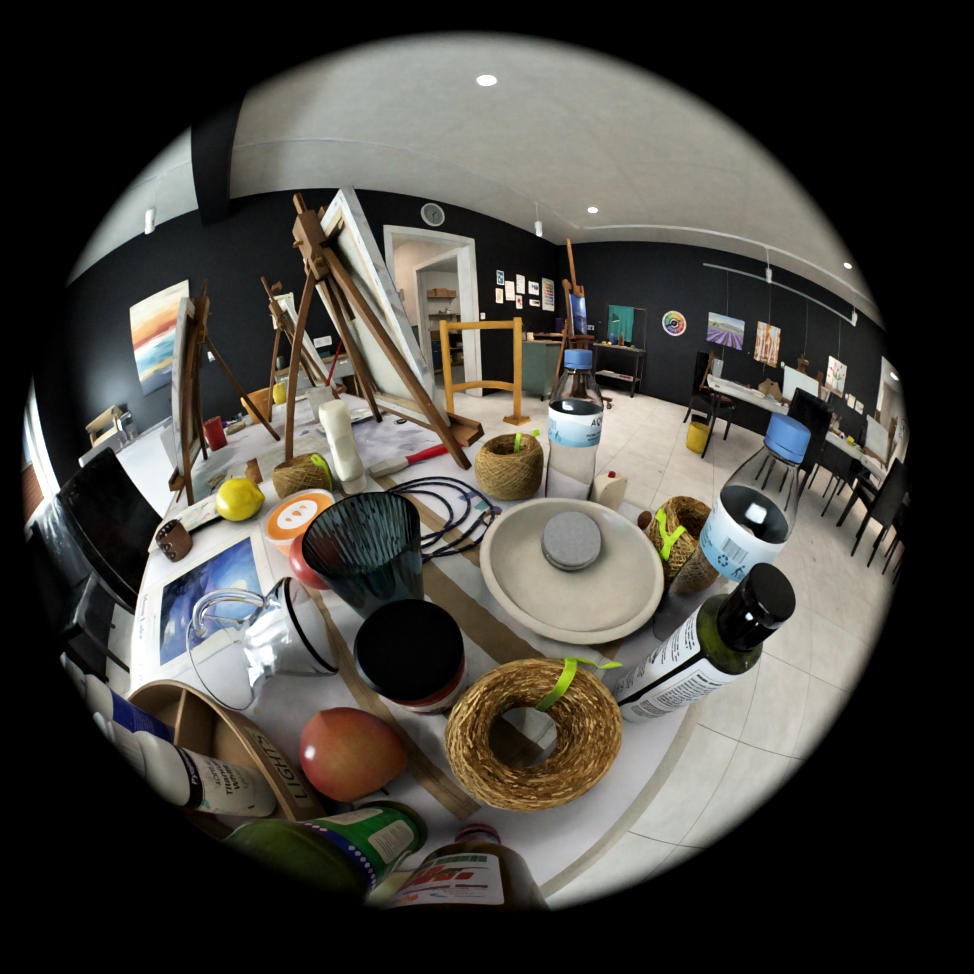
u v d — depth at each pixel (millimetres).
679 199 1031
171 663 114
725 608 70
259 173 617
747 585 60
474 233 2479
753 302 1649
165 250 551
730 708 350
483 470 352
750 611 54
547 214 2286
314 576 206
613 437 2280
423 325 3945
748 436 2287
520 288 3375
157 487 656
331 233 256
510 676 116
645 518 276
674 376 3220
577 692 101
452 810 74
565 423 249
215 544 292
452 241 2371
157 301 738
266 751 71
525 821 63
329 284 353
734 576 97
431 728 132
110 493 275
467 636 200
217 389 1487
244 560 270
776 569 57
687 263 2158
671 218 1477
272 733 104
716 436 2275
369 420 725
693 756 276
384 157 1003
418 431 614
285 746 98
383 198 1625
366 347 487
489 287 3008
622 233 2409
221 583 231
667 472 1698
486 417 2869
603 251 3033
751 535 85
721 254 1644
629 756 89
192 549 276
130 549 304
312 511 304
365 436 616
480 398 3585
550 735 120
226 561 265
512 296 3337
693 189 756
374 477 432
